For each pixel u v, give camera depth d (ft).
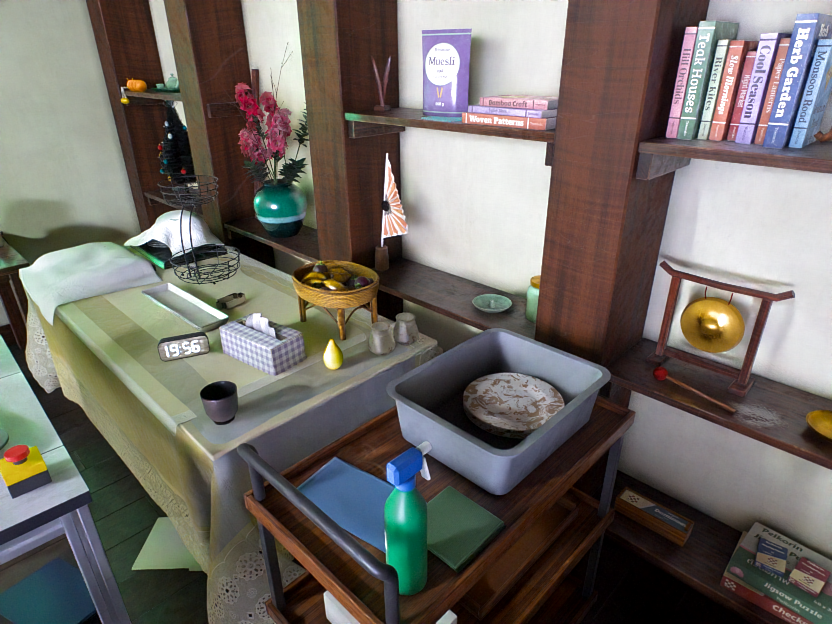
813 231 4.096
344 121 6.120
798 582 4.396
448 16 5.743
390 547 2.772
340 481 3.659
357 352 5.655
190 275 7.156
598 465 5.585
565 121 4.242
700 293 4.829
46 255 7.966
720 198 4.470
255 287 7.265
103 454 7.907
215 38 8.112
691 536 5.224
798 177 4.054
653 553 5.051
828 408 4.252
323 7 5.727
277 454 4.741
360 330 6.107
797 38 3.335
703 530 5.288
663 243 4.917
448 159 6.370
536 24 5.095
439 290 6.436
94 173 11.065
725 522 5.370
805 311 4.302
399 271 7.010
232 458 4.334
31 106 10.000
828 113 3.813
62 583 5.876
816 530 4.782
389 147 6.717
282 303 6.789
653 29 3.605
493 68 5.565
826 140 3.471
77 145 10.705
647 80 3.742
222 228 9.129
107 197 11.372
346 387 5.078
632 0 3.635
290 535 3.190
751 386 4.487
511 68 5.422
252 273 7.729
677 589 5.846
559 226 4.579
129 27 10.170
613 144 4.035
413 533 2.690
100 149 11.011
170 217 8.046
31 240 10.635
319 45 5.962
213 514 4.428
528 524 3.334
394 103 6.562
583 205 4.363
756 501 5.080
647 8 3.588
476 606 3.850
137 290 7.205
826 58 3.361
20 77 9.761
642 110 3.828
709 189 4.507
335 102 6.078
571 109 4.177
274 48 8.024
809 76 3.446
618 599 5.745
